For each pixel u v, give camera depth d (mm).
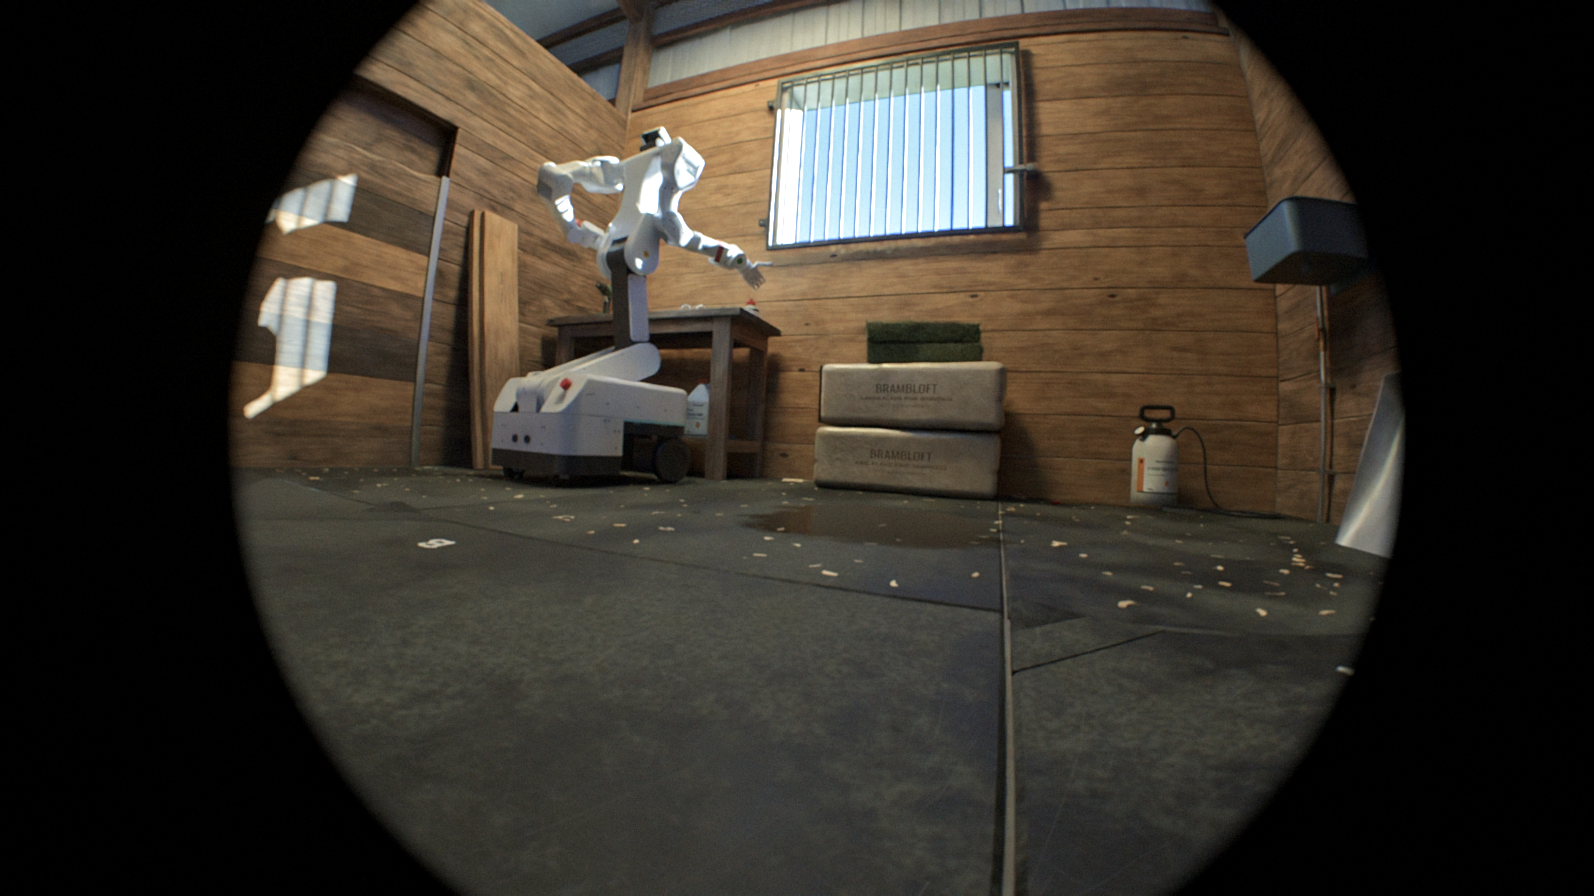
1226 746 282
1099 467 2158
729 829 221
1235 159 1985
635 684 360
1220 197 2010
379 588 497
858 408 2097
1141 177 2128
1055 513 1625
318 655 322
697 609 538
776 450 2678
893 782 264
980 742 305
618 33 3344
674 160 1907
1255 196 1957
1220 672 399
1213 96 2012
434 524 867
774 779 262
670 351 2928
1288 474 1814
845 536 1021
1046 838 217
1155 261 2104
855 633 493
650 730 301
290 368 1532
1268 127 1821
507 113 2295
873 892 186
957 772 273
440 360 2108
